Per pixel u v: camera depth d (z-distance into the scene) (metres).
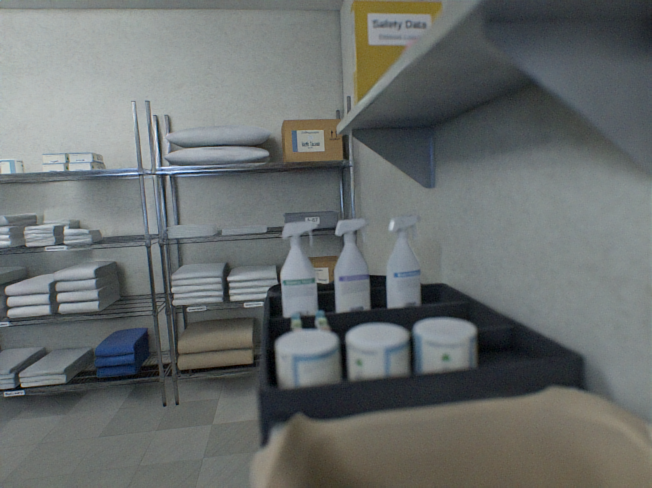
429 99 0.943
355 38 1.164
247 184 2.935
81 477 1.956
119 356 2.570
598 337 0.712
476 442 0.694
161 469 1.985
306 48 2.878
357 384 0.663
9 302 2.436
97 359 2.552
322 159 2.612
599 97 0.528
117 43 2.726
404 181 1.706
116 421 2.439
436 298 1.312
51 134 2.740
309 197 3.001
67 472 1.998
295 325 0.958
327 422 0.662
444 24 0.538
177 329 2.992
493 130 1.004
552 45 0.513
